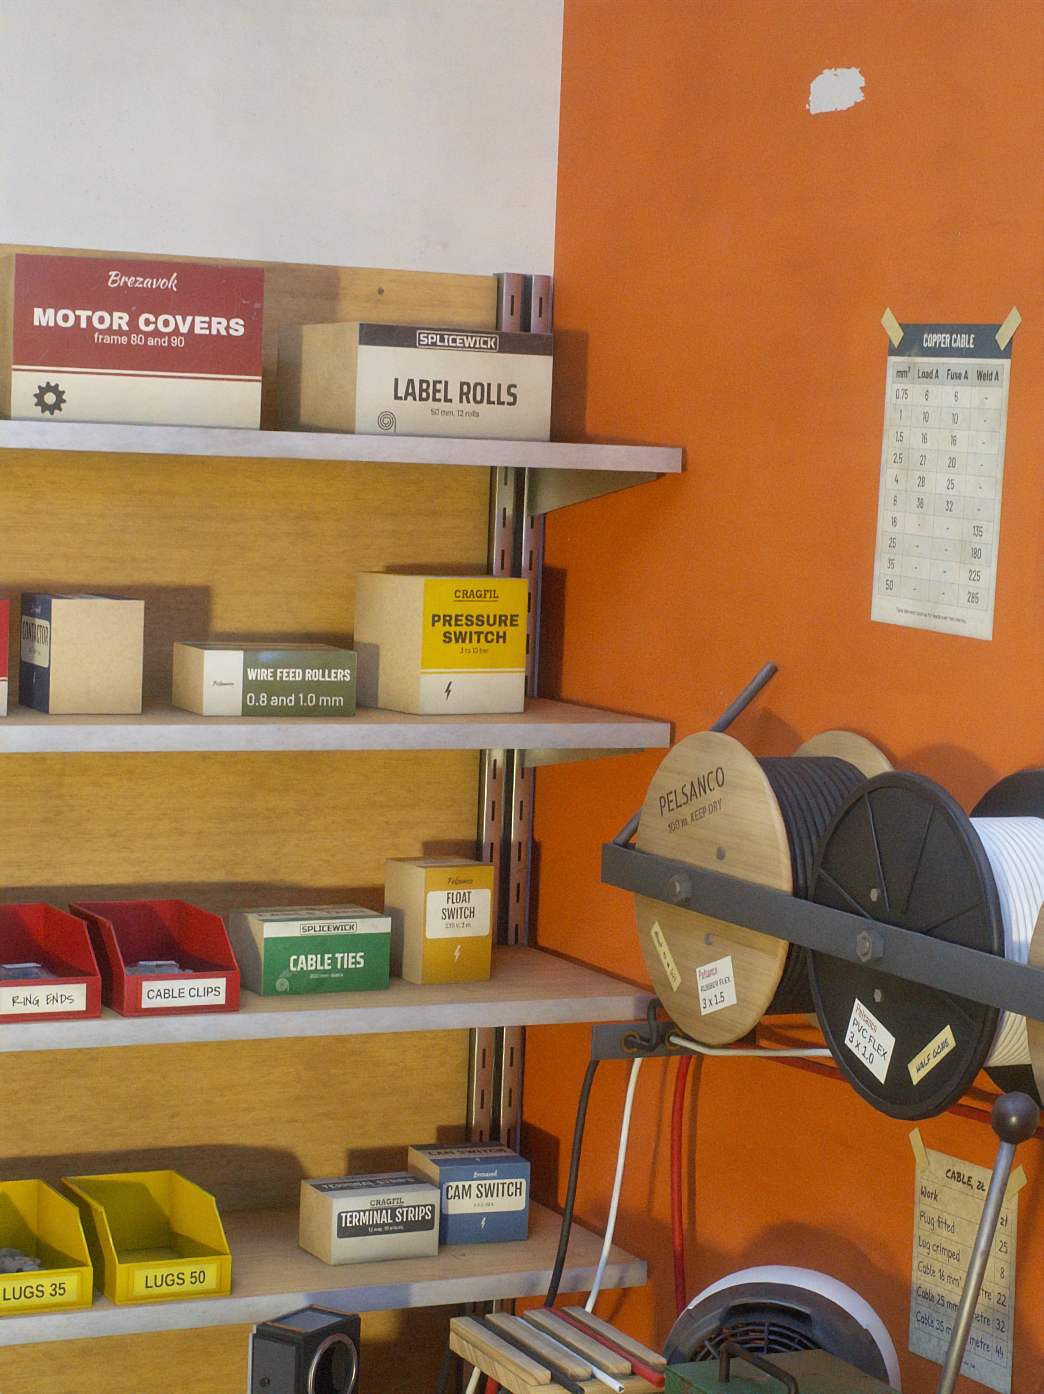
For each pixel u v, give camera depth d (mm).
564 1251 3140
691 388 3300
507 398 3287
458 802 3601
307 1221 3335
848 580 3006
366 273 3490
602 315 3494
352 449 3107
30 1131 3409
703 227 3276
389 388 3215
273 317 3446
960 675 2826
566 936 3580
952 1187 2837
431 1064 3617
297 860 3519
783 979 2821
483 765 3601
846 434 3009
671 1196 3203
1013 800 2675
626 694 3440
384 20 3491
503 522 3575
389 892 3382
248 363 3129
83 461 3366
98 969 3068
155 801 3438
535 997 3277
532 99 3580
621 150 3451
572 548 3565
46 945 3215
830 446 3037
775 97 3136
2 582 3338
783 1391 2458
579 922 3549
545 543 3631
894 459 2927
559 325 3597
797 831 2806
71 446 2979
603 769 3492
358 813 3547
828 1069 2907
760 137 3164
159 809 3441
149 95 3379
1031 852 2563
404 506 3537
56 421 3071
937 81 2861
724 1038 2854
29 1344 3432
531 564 3596
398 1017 3187
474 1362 2764
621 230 3451
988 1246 2310
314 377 3283
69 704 3129
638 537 3413
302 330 3308
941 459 2853
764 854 2786
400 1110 3605
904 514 2911
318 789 3522
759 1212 3166
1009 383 2753
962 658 2823
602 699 3495
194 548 3431
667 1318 3351
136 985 3075
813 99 3065
